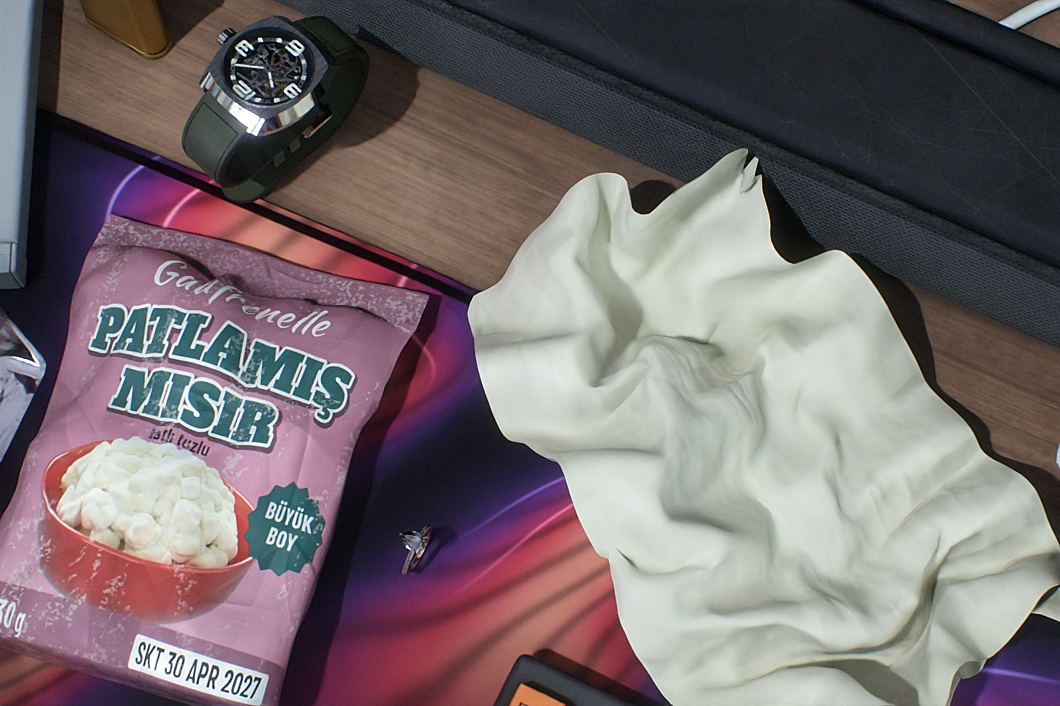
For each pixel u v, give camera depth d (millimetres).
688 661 598
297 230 660
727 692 590
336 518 607
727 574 591
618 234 631
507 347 610
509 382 608
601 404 608
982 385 648
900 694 585
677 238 641
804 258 664
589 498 581
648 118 629
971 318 657
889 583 596
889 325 617
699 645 592
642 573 584
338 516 623
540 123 680
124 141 674
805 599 591
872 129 610
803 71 617
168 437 590
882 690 590
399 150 675
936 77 617
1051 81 623
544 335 621
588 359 604
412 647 609
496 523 623
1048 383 649
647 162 660
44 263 653
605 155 676
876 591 599
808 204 631
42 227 658
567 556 620
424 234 664
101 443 584
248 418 599
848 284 626
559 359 602
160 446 588
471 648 609
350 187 670
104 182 665
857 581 607
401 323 633
